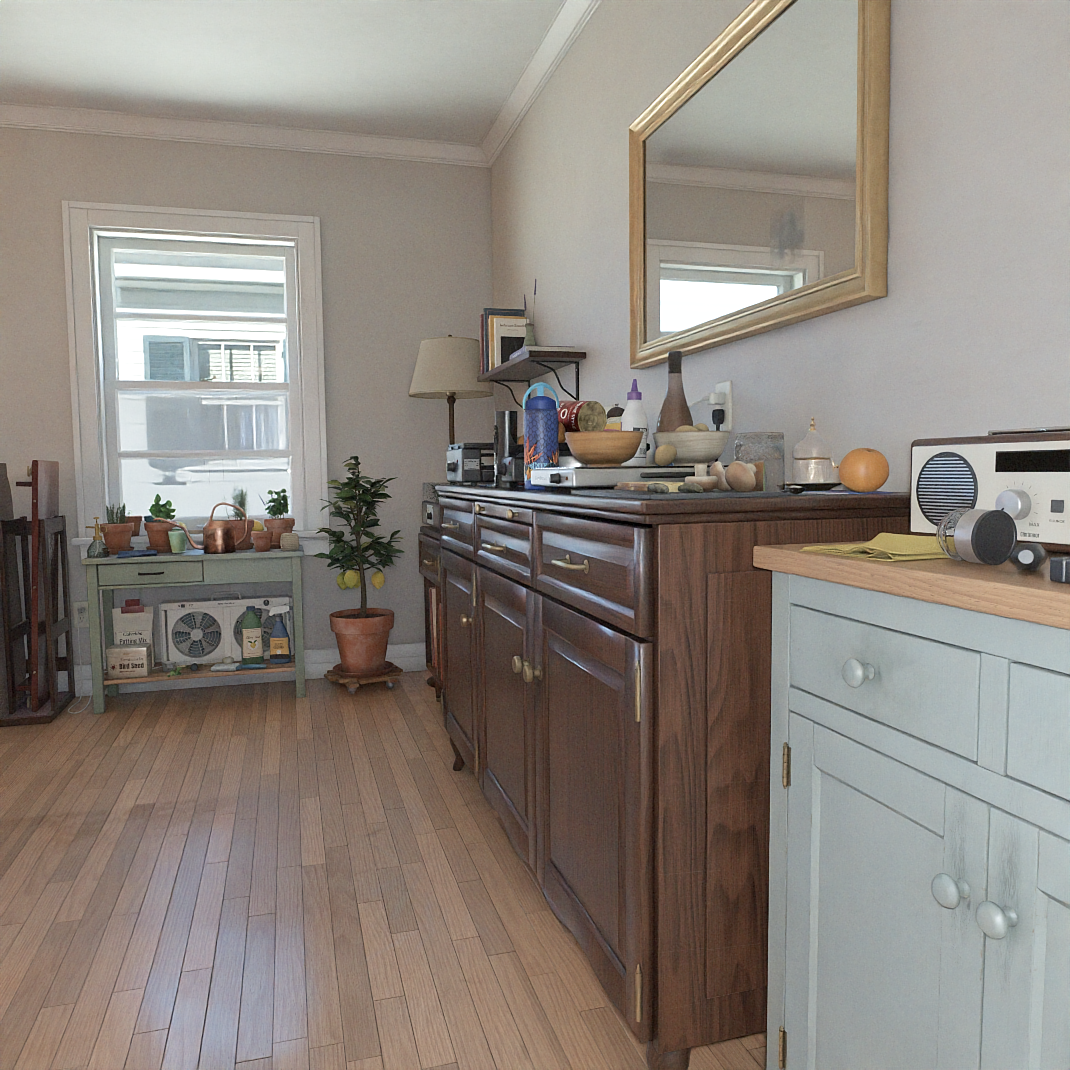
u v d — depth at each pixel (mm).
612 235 2547
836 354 1533
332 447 3864
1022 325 1143
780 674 1079
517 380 3433
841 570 920
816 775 1016
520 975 1578
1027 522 930
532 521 1621
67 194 3497
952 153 1251
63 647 3613
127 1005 1498
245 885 1937
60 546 3510
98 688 3342
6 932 1742
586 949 1388
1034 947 715
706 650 1145
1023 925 724
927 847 844
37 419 3525
